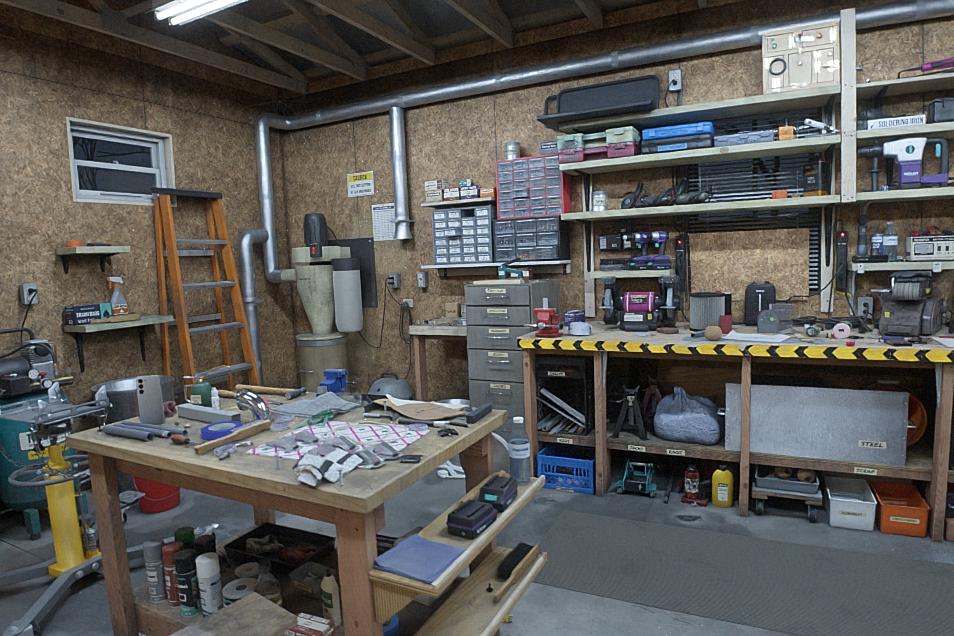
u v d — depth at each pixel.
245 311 4.304
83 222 3.374
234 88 4.348
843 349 2.440
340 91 4.474
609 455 3.161
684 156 3.111
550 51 3.686
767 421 2.726
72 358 3.327
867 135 2.731
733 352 2.647
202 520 2.946
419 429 1.670
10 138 3.010
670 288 3.145
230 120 4.323
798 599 2.051
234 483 1.404
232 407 2.055
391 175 4.345
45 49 3.150
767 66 2.876
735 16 3.179
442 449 1.516
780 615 1.967
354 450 1.517
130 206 3.636
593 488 3.083
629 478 3.057
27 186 3.094
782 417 2.694
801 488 2.637
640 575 2.279
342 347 4.454
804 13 3.024
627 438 3.081
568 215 3.446
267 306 4.684
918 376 2.976
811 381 3.087
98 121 3.437
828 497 2.641
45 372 2.798
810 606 2.006
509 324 3.425
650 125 3.388
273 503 1.461
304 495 1.297
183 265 3.989
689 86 3.334
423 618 1.717
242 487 1.510
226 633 1.234
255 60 4.499
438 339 3.965
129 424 1.819
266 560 1.618
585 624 1.991
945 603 1.955
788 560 2.319
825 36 2.746
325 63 3.935
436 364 4.351
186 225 4.005
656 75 3.411
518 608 2.105
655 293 3.243
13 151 3.025
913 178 2.674
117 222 3.561
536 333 3.135
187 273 4.019
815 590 2.100
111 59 3.495
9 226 3.018
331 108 4.396
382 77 4.285
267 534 2.293
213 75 4.175
